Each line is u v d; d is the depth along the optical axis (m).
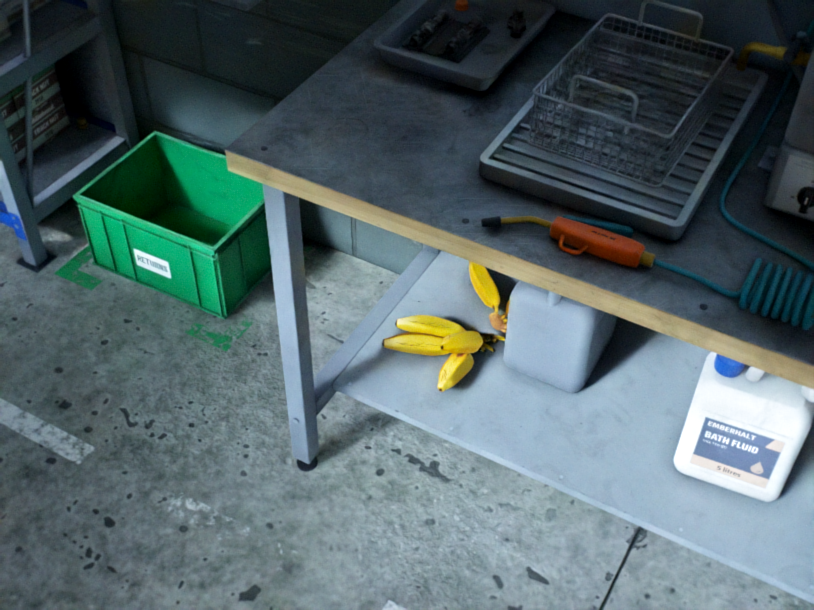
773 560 1.715
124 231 2.325
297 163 1.466
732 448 1.737
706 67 1.634
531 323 1.900
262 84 2.308
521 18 1.695
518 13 1.687
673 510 1.784
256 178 1.495
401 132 1.524
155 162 2.553
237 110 2.405
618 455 1.869
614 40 1.574
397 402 1.954
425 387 1.982
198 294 2.345
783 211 1.372
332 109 1.566
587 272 1.306
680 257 1.329
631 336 2.088
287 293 1.704
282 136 1.513
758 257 1.330
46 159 2.549
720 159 1.434
